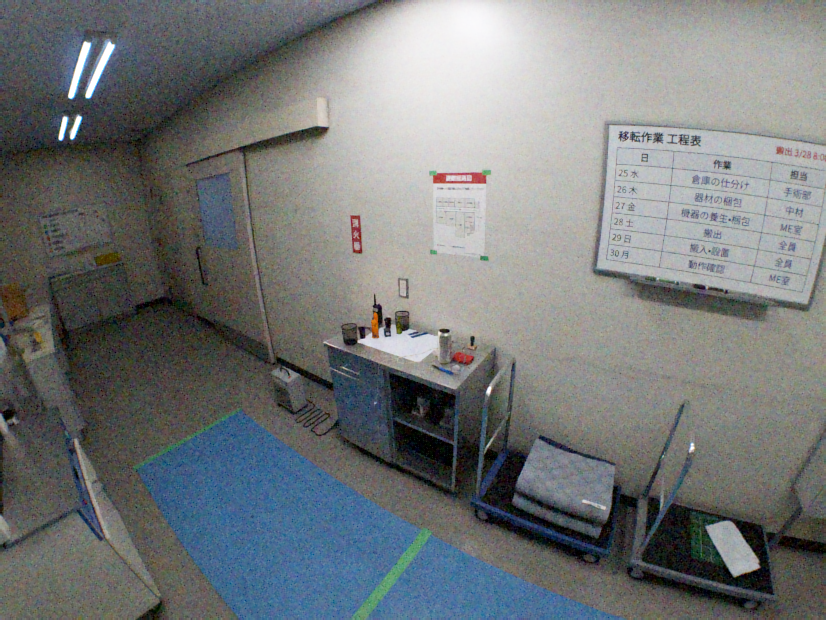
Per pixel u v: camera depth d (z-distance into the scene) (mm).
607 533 1296
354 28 1643
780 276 942
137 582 895
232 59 2075
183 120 3080
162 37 1486
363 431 1950
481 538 1505
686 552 1112
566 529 1351
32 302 3279
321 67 1855
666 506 1026
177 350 3409
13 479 737
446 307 1886
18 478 749
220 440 2139
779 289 954
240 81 2338
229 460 1969
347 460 2042
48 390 1704
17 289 2150
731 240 1024
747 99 850
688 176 1054
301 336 2811
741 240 1002
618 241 1281
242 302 3152
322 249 2324
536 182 1412
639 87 1057
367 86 1724
